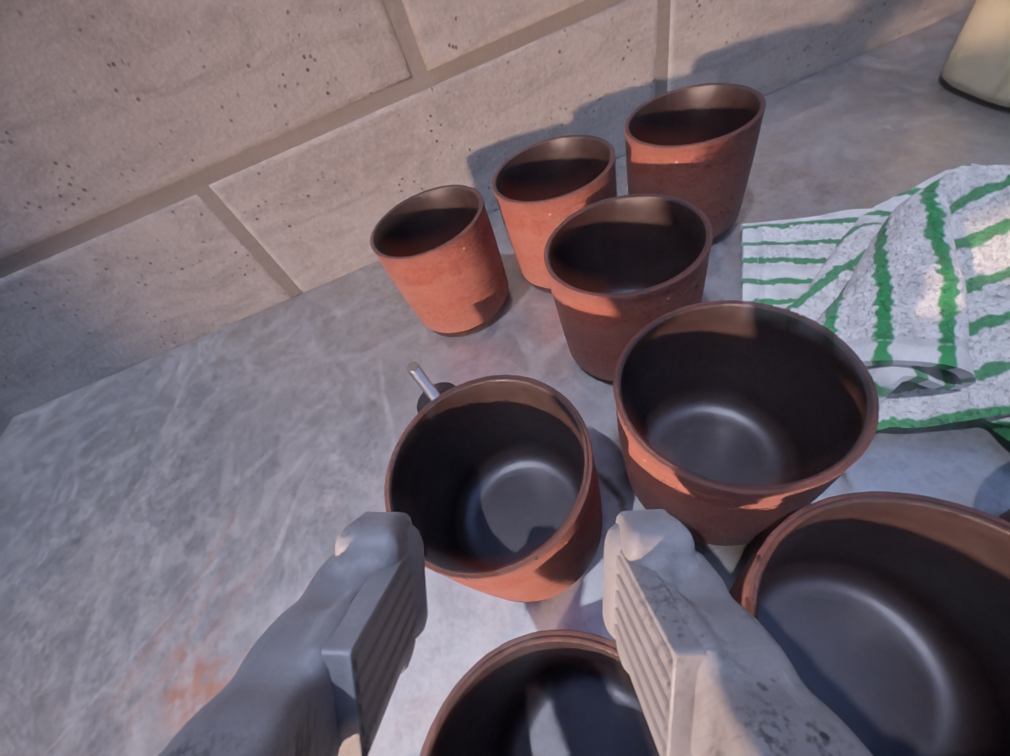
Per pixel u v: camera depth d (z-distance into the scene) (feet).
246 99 0.951
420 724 0.577
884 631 0.476
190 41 0.858
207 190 1.068
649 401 0.666
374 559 0.300
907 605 0.472
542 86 1.098
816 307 0.689
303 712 0.210
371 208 1.211
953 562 0.389
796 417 0.574
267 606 0.743
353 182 1.145
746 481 0.609
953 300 0.522
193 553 0.857
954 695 0.429
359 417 0.954
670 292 0.597
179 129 0.958
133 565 0.882
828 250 0.844
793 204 0.971
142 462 1.072
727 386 0.654
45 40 0.803
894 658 0.461
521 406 0.611
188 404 1.165
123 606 0.828
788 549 0.461
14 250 1.046
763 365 0.579
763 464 0.616
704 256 0.595
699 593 0.277
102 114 0.903
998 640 0.389
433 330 1.062
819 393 0.512
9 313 1.153
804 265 0.838
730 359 0.606
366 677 0.241
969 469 0.575
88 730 0.701
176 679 0.710
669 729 0.232
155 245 1.128
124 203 1.038
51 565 0.947
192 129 0.964
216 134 0.983
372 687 0.250
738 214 0.949
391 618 0.281
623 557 0.308
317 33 0.901
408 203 0.968
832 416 0.490
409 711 0.590
